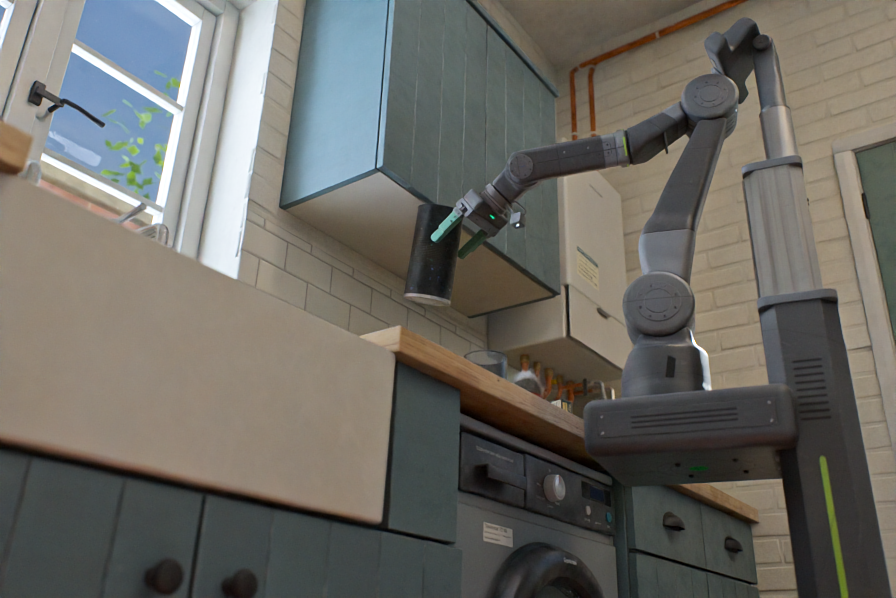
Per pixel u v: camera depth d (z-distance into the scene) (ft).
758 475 4.231
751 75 9.578
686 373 4.148
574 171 5.035
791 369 3.873
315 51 6.762
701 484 6.653
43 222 2.488
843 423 3.693
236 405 2.946
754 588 7.434
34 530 2.307
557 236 7.839
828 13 9.260
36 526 2.314
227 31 6.977
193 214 6.221
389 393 3.676
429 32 6.684
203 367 2.862
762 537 7.708
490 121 7.224
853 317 7.917
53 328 2.443
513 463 4.706
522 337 8.090
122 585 2.483
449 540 3.876
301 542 3.107
